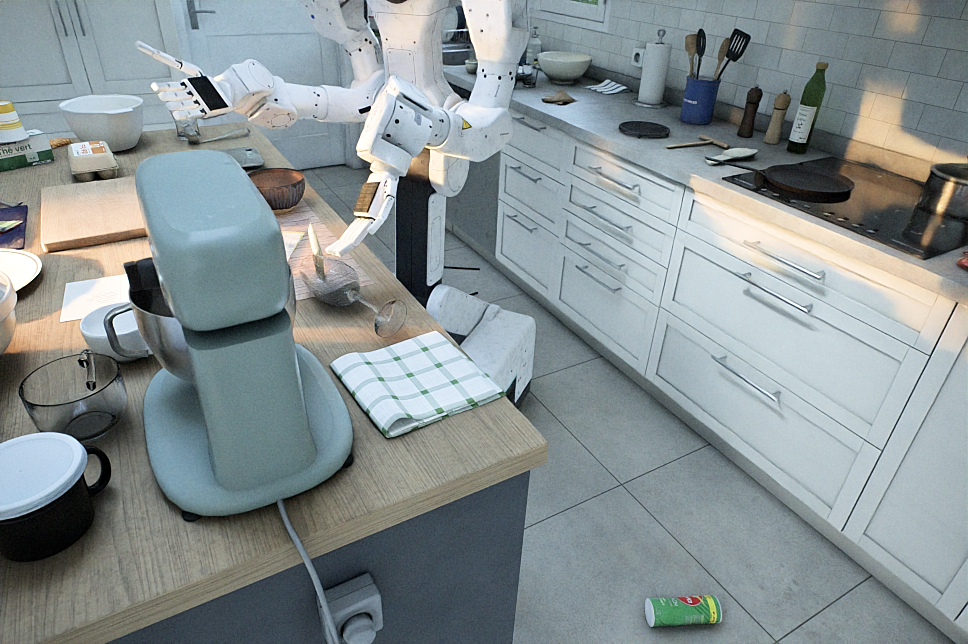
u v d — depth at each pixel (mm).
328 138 4462
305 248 1335
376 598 774
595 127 2276
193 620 694
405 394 920
